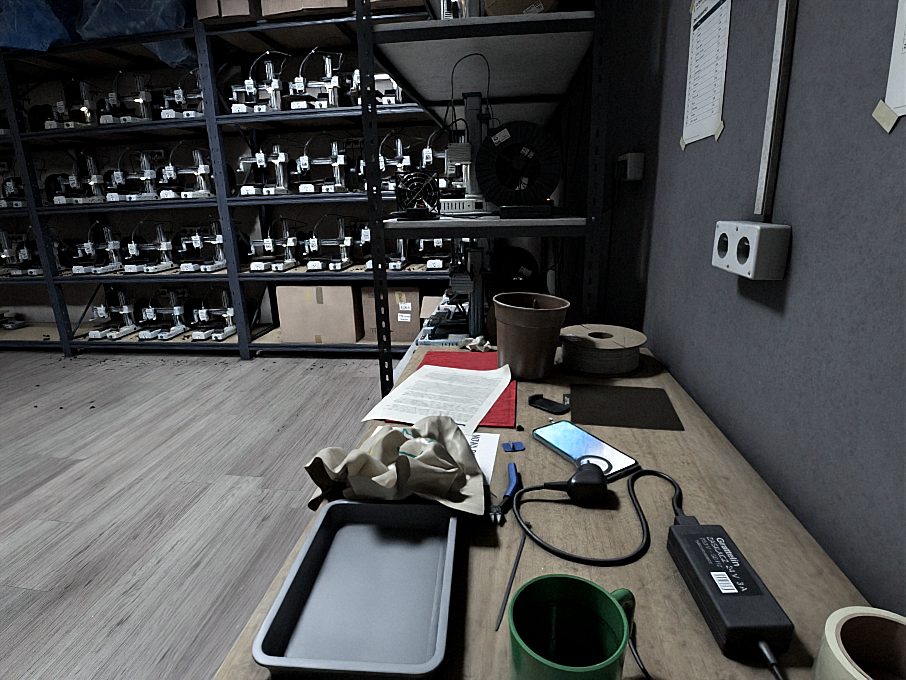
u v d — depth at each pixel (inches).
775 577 18.47
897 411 16.46
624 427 31.27
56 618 51.72
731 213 29.85
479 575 19.26
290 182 136.29
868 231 17.96
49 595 54.95
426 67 57.35
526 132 52.60
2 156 157.98
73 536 65.38
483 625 16.93
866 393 18.04
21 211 135.64
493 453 28.53
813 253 21.49
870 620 14.36
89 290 168.85
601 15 41.71
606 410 33.69
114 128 125.30
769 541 20.46
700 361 34.79
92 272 140.65
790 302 23.35
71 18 124.79
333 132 143.45
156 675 45.34
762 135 25.92
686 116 37.37
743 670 14.80
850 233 18.99
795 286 22.93
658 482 25.15
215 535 65.68
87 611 52.78
